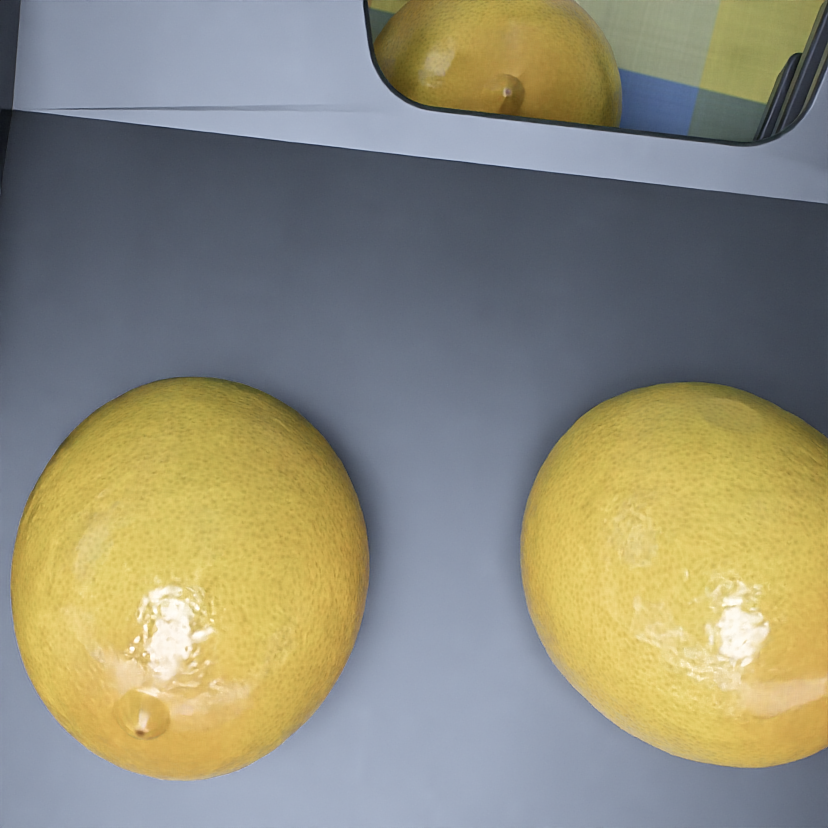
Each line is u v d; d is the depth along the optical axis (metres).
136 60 0.431
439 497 0.424
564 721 0.419
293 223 0.430
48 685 0.364
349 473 0.425
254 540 0.358
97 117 0.433
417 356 0.427
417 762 0.419
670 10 0.577
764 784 0.417
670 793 0.418
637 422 0.374
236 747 0.361
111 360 0.428
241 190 0.431
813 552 0.352
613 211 0.430
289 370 0.427
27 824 0.418
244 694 0.355
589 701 0.379
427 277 0.429
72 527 0.361
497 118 0.430
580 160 0.430
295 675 0.361
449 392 0.426
